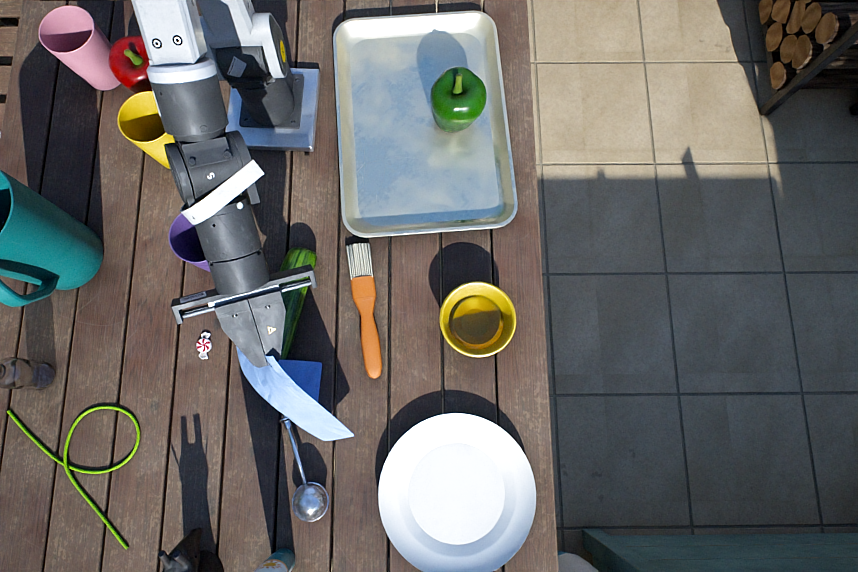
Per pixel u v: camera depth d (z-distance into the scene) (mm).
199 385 751
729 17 1722
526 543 711
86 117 833
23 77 846
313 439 737
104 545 709
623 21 1716
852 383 1487
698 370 1492
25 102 838
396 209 804
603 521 1410
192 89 477
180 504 719
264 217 802
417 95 842
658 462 1441
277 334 608
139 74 759
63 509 717
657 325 1517
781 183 1606
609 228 1574
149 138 794
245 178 535
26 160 818
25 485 723
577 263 1552
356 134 828
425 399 749
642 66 1683
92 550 706
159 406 745
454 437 729
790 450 1449
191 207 524
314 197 809
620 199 1593
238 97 826
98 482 724
